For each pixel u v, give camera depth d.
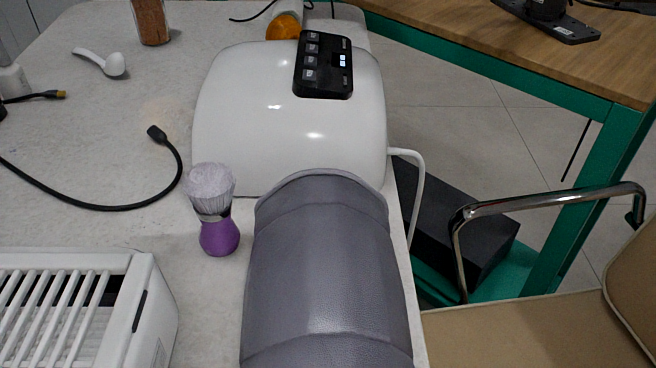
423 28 0.774
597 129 1.902
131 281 0.290
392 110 1.973
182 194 0.465
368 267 0.319
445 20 0.772
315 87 0.429
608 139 0.651
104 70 0.621
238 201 0.459
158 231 0.427
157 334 0.297
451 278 1.134
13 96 0.580
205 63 0.667
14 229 0.425
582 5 0.838
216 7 0.821
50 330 0.266
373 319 0.291
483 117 1.948
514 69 0.700
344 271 0.305
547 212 1.537
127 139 0.530
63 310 0.278
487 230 1.130
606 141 0.655
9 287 0.287
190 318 0.361
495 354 0.655
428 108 1.990
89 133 0.537
